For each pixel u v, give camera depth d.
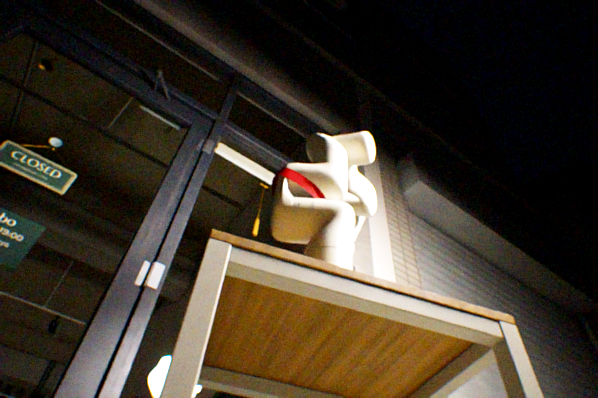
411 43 6.724
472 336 0.570
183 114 2.091
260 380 0.727
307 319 0.613
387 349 0.654
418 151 3.657
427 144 3.937
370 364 0.686
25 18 1.834
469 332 0.564
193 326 0.422
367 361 0.680
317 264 0.543
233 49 2.702
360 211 1.378
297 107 2.833
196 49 2.561
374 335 0.631
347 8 5.579
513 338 0.573
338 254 0.748
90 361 1.151
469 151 4.714
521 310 3.074
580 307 3.572
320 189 0.904
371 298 0.536
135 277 1.388
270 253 0.528
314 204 0.843
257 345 0.667
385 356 0.667
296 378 0.730
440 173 3.147
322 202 0.850
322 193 0.905
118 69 2.002
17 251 1.232
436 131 4.176
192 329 0.419
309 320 0.615
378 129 3.397
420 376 0.702
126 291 1.339
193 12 2.684
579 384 2.887
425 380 0.710
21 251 1.239
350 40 4.580
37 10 1.891
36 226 1.313
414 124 4.047
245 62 2.691
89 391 1.106
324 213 0.830
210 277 0.471
